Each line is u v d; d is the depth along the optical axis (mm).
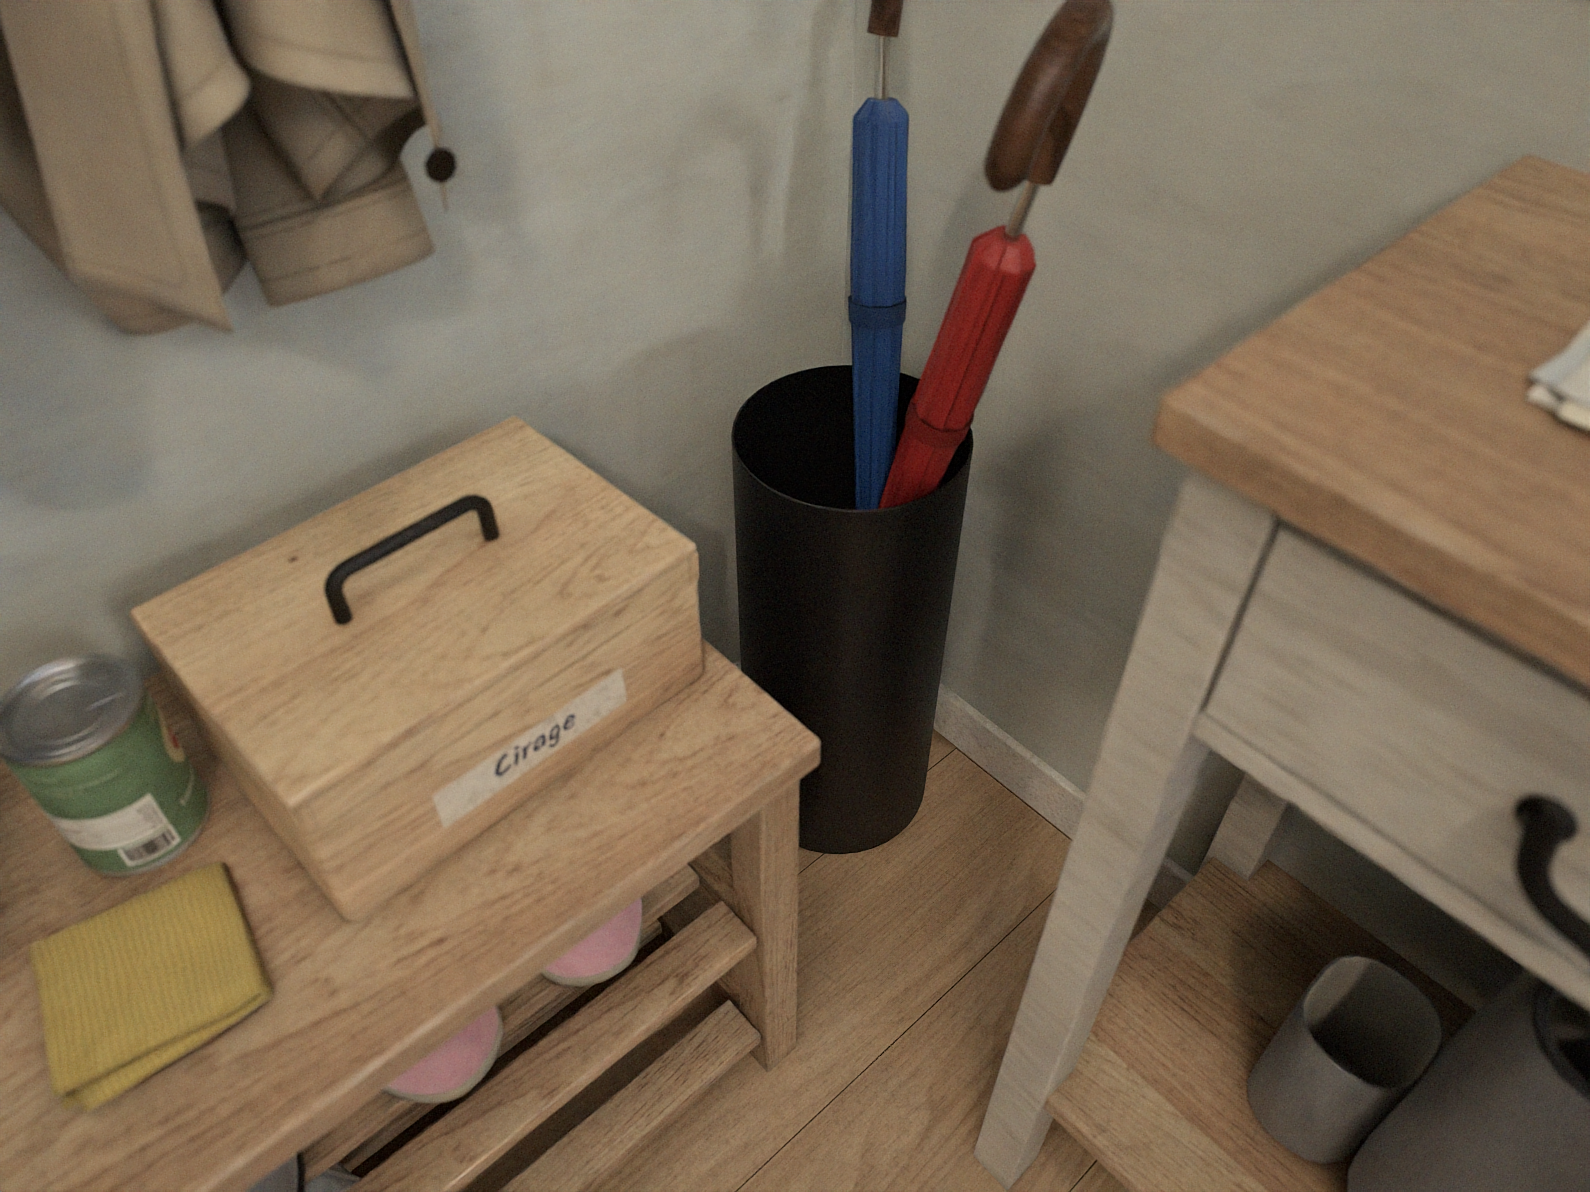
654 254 912
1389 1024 807
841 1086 1038
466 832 677
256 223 616
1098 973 714
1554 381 440
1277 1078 795
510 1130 773
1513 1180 618
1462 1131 635
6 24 459
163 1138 563
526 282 842
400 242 632
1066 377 938
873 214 897
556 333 886
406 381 817
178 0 437
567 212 835
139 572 753
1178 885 1125
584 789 714
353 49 497
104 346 664
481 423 883
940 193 946
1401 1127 692
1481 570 372
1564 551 375
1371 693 451
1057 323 918
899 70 916
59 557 711
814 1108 1024
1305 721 484
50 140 485
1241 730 514
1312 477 404
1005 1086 876
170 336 687
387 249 630
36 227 553
